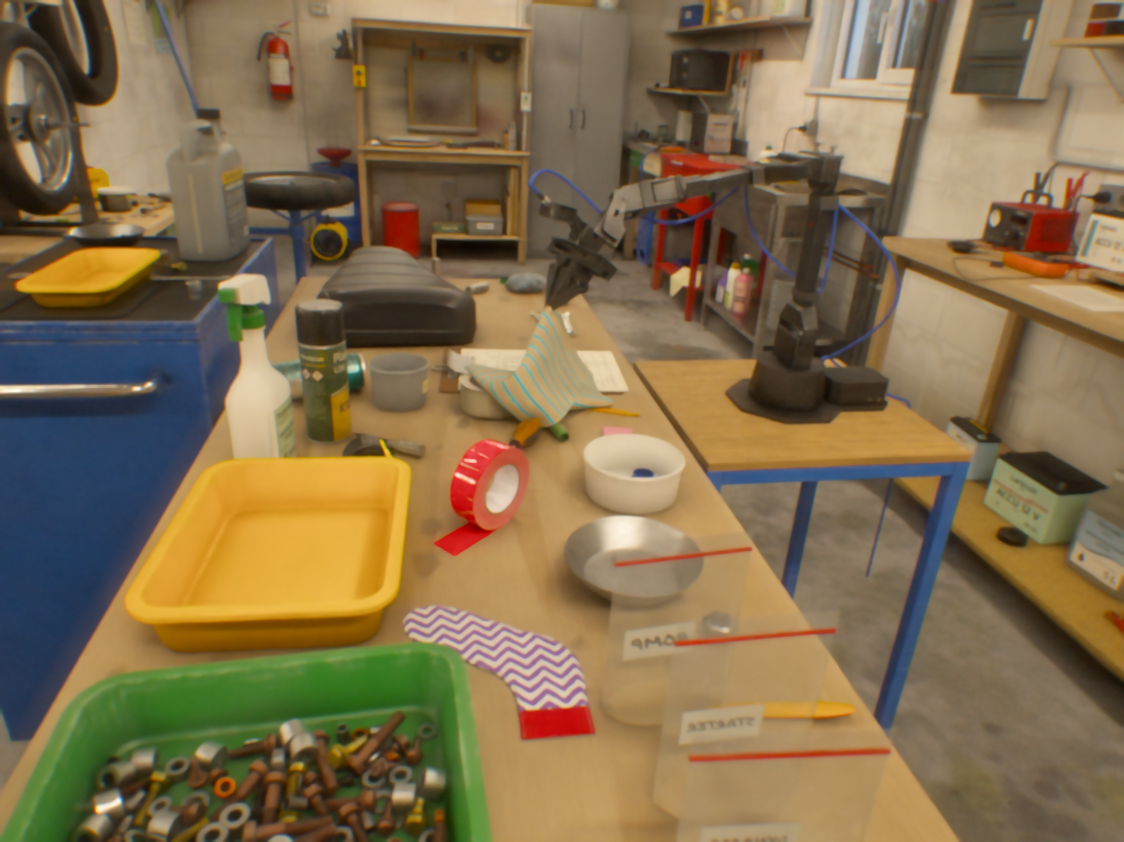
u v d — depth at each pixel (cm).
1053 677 196.6
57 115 288.0
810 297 135.1
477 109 586.8
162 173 493.0
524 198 569.7
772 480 124.5
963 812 158.1
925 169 332.8
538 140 578.3
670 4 593.3
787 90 458.0
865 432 134.7
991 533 229.2
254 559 84.1
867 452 127.2
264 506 93.8
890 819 58.4
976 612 219.8
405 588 81.3
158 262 154.0
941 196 323.0
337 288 148.0
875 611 217.9
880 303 267.8
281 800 56.9
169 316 125.7
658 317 477.7
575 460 110.3
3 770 156.0
